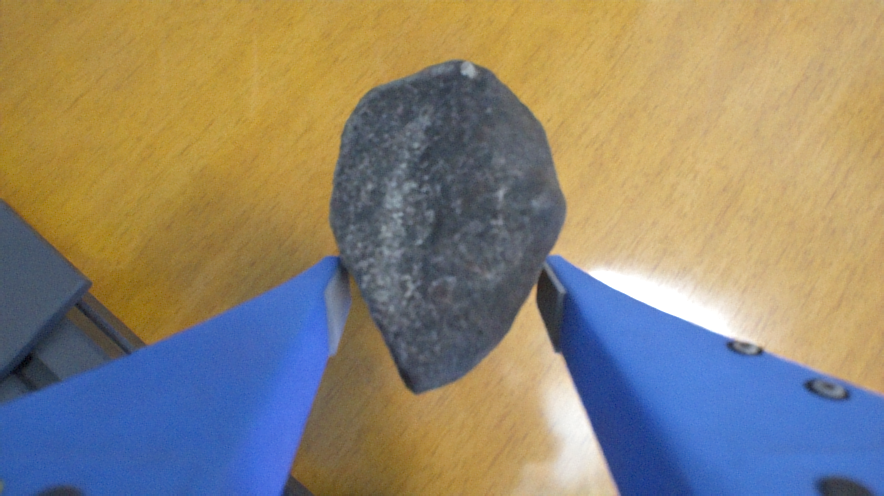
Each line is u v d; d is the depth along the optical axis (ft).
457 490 0.628
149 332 0.684
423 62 0.799
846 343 0.675
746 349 0.221
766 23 0.818
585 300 0.279
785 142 0.758
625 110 0.774
